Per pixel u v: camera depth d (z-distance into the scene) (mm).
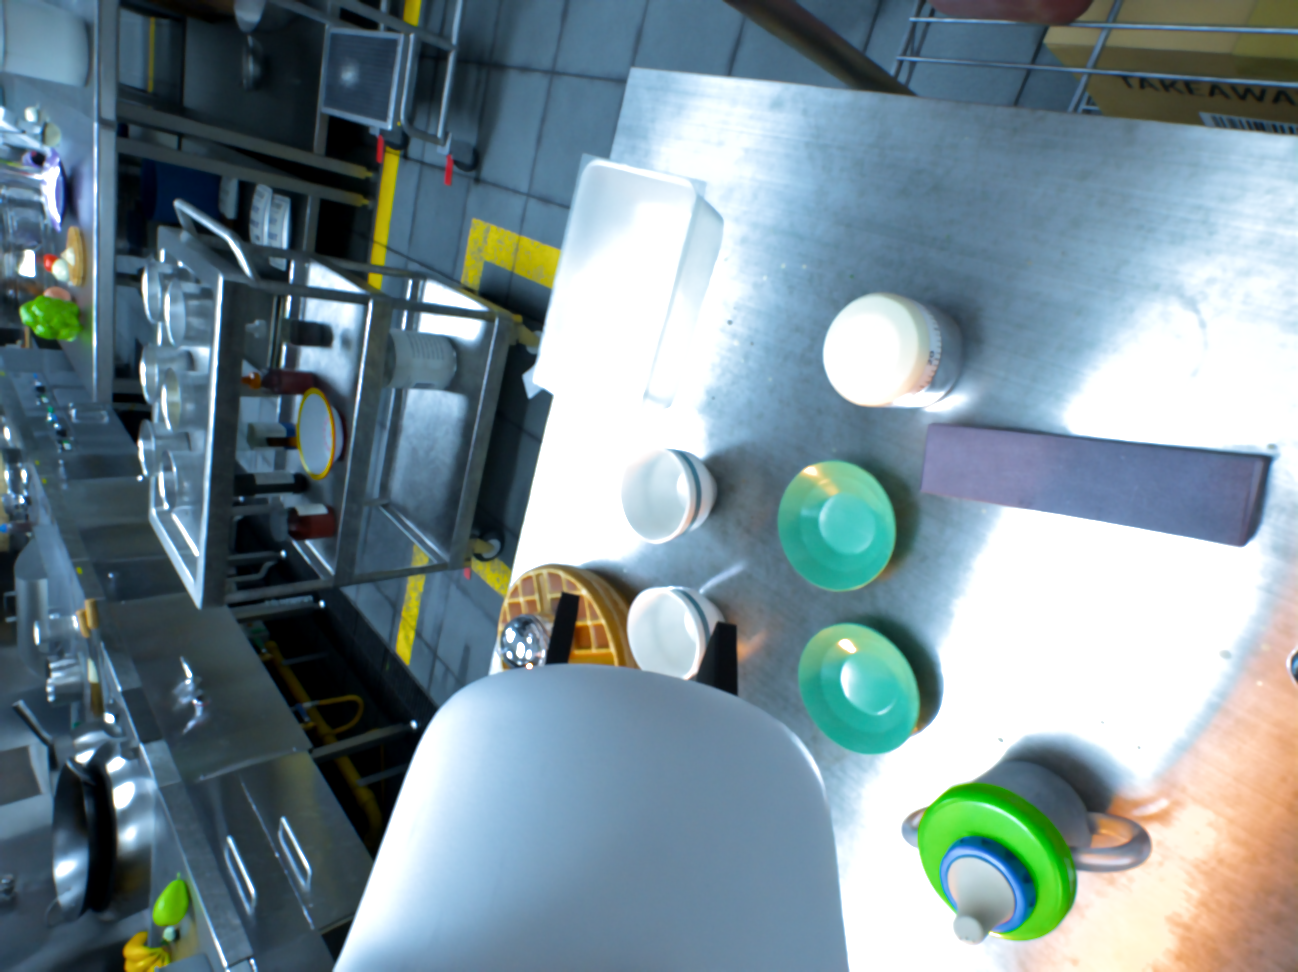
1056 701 400
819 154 476
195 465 1536
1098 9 650
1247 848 346
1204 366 345
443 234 2269
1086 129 371
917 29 1214
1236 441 338
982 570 422
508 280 2051
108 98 1958
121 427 4071
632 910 92
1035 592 403
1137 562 369
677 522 563
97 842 2113
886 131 444
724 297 538
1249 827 345
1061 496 372
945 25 1182
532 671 123
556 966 85
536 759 107
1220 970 356
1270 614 334
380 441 2659
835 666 487
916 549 449
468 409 1930
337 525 1805
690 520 517
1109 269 369
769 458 520
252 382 1751
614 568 642
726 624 152
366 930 97
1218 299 339
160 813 1986
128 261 5142
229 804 2032
